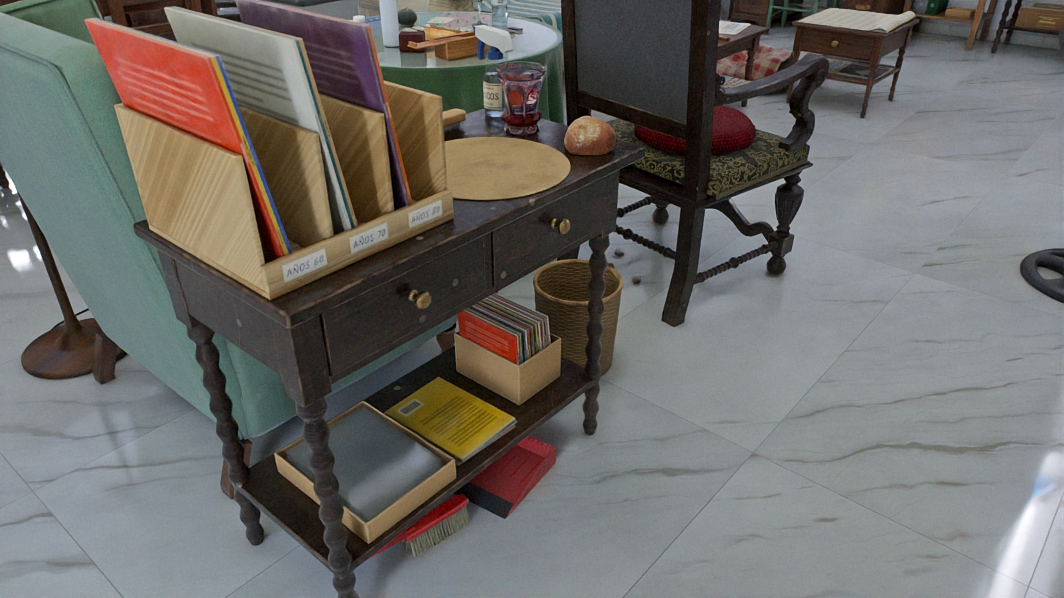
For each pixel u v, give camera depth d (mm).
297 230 1141
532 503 1748
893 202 3185
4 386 2121
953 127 3999
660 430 1963
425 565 1600
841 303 2498
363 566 1598
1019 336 2334
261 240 1056
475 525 1692
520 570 1589
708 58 1962
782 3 6129
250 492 1531
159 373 1849
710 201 2208
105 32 1021
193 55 889
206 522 1701
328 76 1135
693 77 2009
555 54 2450
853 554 1626
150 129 1070
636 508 1735
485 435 1649
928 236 2915
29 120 1390
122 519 1709
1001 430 1966
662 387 2116
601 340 2073
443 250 1197
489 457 1617
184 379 1699
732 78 4228
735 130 2336
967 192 3273
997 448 1908
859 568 1595
